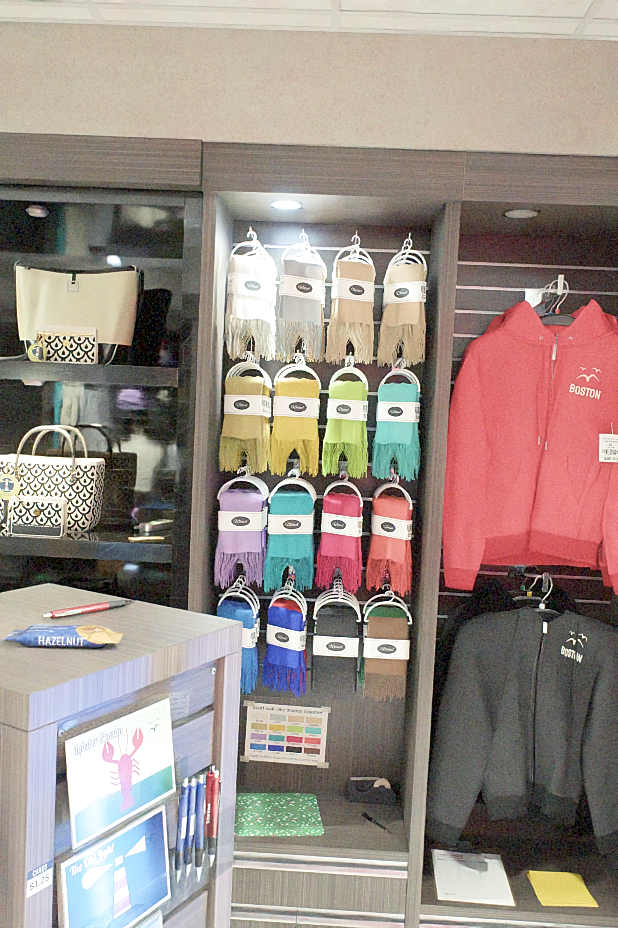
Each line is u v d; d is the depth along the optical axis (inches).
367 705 107.10
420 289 91.96
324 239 103.48
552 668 93.44
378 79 86.45
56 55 87.49
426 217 97.82
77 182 88.87
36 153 87.99
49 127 88.00
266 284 94.48
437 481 90.88
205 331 90.75
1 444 109.48
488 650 94.06
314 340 94.74
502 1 78.86
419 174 87.49
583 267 105.73
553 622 93.35
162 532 101.82
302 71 86.68
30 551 93.67
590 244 105.03
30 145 87.96
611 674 93.32
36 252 107.68
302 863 94.89
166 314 107.59
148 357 108.03
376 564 97.44
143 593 110.08
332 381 96.92
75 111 87.79
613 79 85.59
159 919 37.22
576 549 94.97
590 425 93.73
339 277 91.86
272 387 104.92
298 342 104.42
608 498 93.64
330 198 91.21
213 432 95.55
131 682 34.53
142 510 109.36
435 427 90.51
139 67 87.26
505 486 96.02
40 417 109.06
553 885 98.79
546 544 95.55
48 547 93.57
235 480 95.67
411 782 94.73
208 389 91.15
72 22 86.95
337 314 91.81
